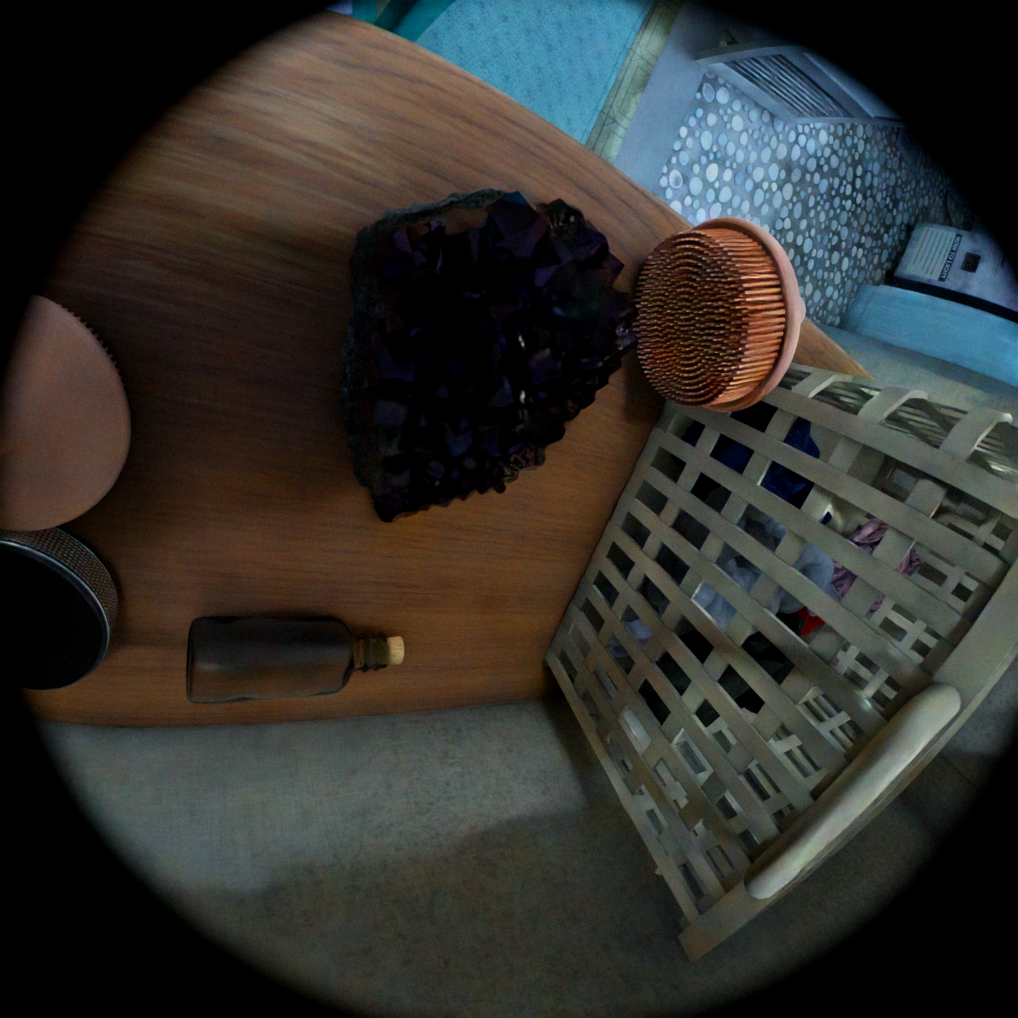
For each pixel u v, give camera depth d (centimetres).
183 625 21.0
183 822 19.8
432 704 31.9
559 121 85.3
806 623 46.3
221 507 19.3
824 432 36.5
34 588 14.5
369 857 22.3
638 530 29.2
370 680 28.2
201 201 13.9
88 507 14.8
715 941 18.1
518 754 32.3
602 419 26.2
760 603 20.1
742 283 17.2
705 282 18.4
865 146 121.8
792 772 17.4
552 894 24.0
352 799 24.8
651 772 23.8
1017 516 12.2
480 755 31.1
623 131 92.6
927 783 40.6
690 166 103.3
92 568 16.4
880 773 11.9
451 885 22.6
